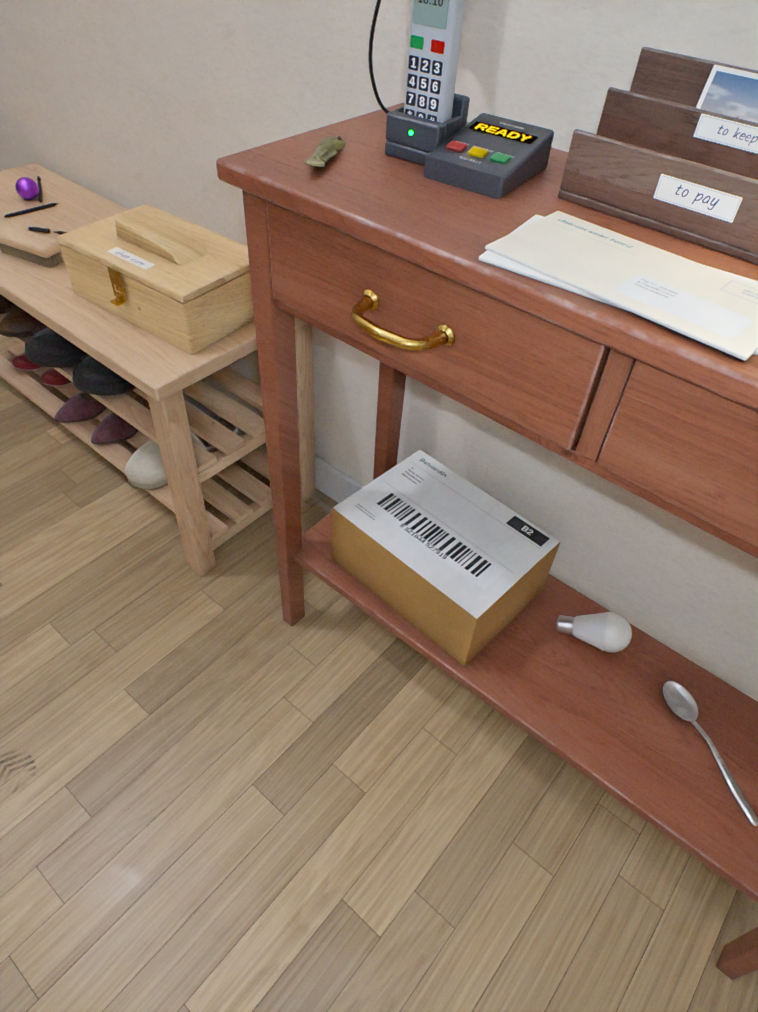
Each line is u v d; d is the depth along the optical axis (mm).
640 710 932
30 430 1576
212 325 1027
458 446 1130
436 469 1080
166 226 1051
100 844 959
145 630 1211
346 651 1202
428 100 658
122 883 926
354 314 620
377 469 1214
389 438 1150
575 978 876
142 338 1047
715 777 870
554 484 1034
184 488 1133
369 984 860
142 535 1368
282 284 724
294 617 1219
